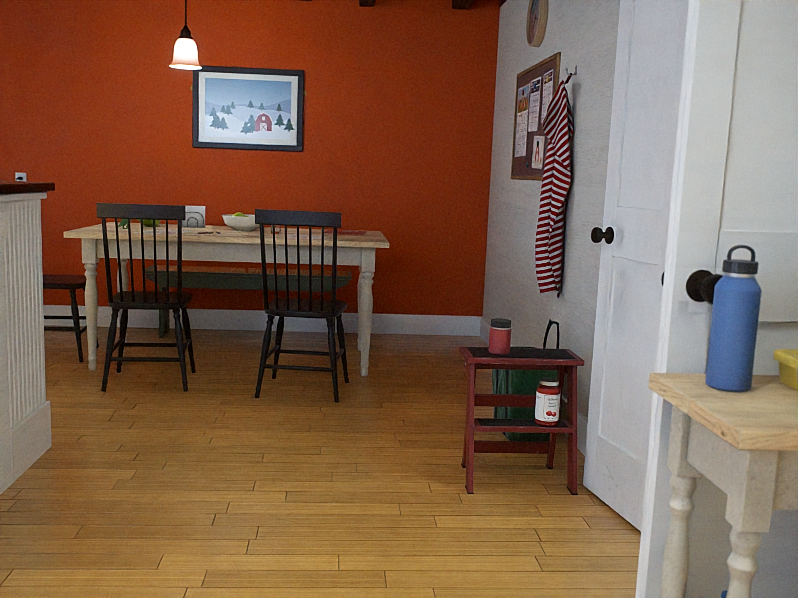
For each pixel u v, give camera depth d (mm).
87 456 3128
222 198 5568
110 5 5330
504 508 2788
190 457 3160
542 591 2235
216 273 5255
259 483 2926
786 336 1547
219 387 4185
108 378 4277
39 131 5421
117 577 2221
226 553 2384
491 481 3032
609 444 2810
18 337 2884
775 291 1515
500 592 2221
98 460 3091
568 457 2992
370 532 2561
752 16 1431
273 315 3959
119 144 5468
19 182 2907
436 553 2436
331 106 5522
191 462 3107
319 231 4948
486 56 5539
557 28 4020
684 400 1332
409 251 5709
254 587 2198
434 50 5510
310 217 3783
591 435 2936
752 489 1201
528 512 2762
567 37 3838
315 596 2162
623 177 2740
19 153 5434
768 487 1202
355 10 5437
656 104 2546
